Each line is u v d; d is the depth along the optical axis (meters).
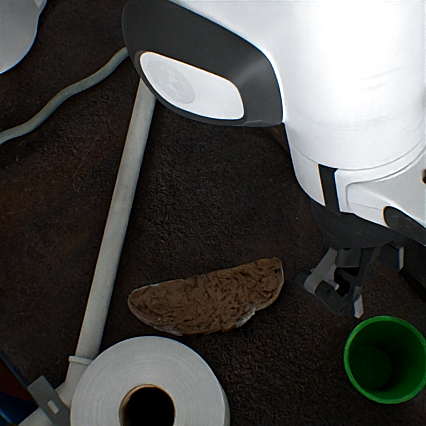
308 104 0.387
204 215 0.870
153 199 0.879
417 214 0.419
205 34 0.383
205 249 0.858
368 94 0.369
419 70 0.374
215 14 0.381
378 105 0.376
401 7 0.337
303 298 0.837
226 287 0.832
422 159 0.432
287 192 0.874
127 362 0.597
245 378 0.814
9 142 0.908
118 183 0.859
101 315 0.817
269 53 0.377
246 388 0.811
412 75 0.371
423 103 0.413
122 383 0.593
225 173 0.884
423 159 0.432
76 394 0.592
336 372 0.812
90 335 0.808
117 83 0.925
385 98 0.374
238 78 0.383
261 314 0.834
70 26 0.951
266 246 0.856
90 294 0.825
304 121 0.409
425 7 0.350
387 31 0.342
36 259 0.864
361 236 0.491
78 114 0.915
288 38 0.358
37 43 0.946
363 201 0.437
